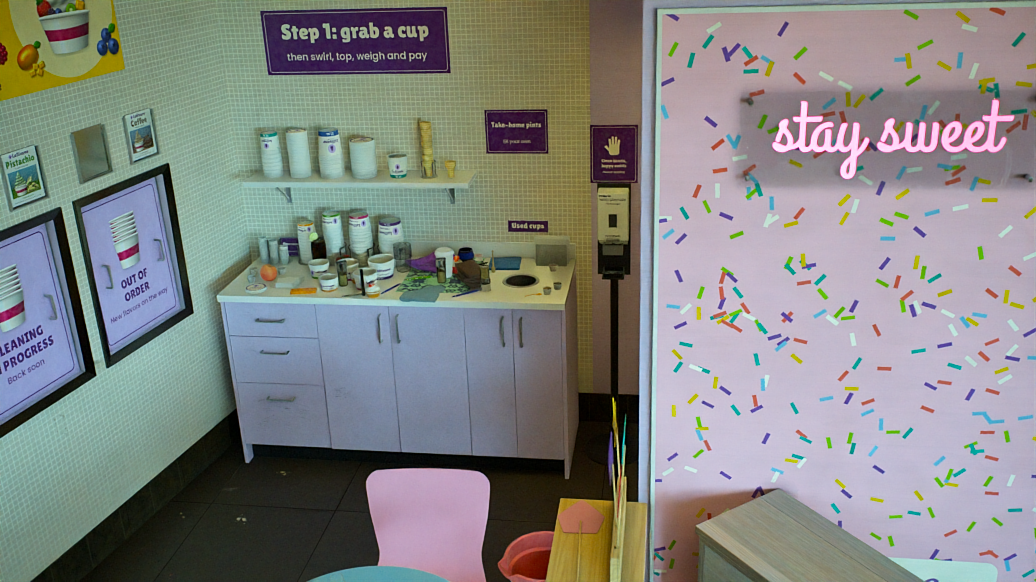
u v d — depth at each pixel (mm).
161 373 4464
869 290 2975
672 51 2808
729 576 3008
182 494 4627
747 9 2738
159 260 4420
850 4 2699
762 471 3250
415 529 3319
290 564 4109
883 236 2909
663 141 2904
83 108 3878
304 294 4496
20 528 3742
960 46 2690
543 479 4632
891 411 3105
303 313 4519
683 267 3036
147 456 4417
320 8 4555
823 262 2965
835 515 3268
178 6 4373
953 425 3091
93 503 4110
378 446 4719
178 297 4576
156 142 4294
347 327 4511
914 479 3178
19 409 3720
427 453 4764
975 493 3164
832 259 2957
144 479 4410
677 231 2997
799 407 3147
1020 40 2662
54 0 3689
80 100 3860
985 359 2999
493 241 4844
